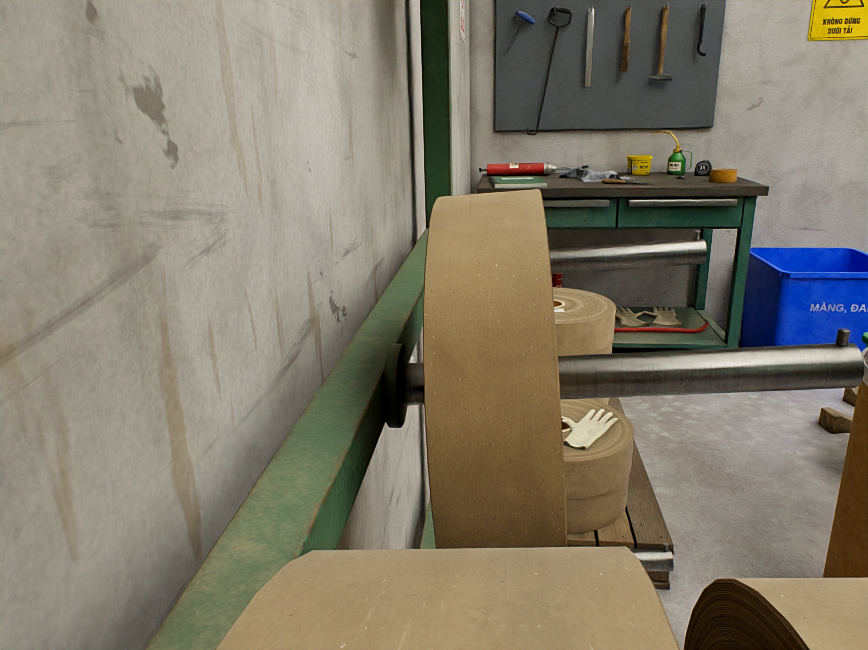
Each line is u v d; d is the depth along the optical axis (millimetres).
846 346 569
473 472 435
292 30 562
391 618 159
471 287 461
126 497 323
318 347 651
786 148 3062
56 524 273
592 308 2075
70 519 282
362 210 841
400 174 1134
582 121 3093
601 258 1022
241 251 460
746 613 195
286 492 410
